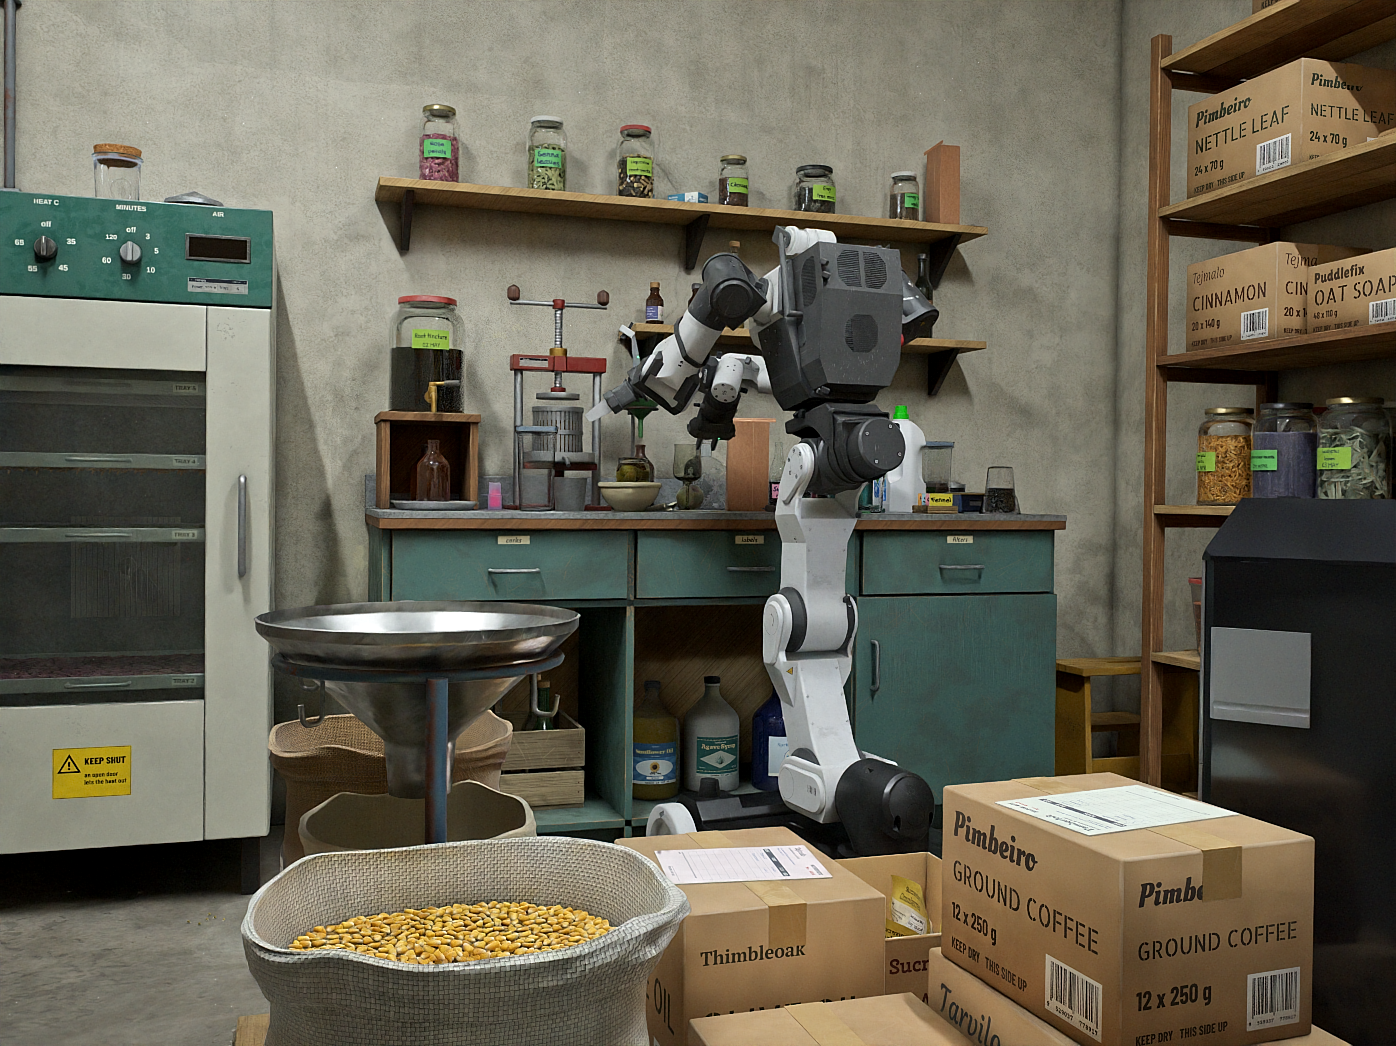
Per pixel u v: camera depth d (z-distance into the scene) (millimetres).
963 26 4001
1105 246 4173
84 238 2649
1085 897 1253
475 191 3345
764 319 2747
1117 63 4176
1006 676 3426
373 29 3455
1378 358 3153
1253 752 1470
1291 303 3046
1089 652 4179
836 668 2822
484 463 3566
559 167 3462
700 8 3737
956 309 4010
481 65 3545
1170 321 3938
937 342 3765
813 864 1687
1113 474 4197
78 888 2863
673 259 3724
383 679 1293
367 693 1345
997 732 3421
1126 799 1434
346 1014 929
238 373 2743
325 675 1306
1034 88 4082
